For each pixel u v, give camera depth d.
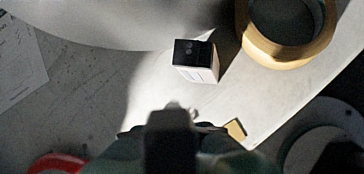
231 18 0.302
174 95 0.303
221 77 0.296
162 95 0.305
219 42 0.301
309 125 0.879
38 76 0.337
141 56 0.315
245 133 0.284
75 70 0.328
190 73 0.246
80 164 0.289
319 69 0.278
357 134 0.872
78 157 0.297
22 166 0.327
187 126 0.076
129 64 0.316
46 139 0.325
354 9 0.277
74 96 0.324
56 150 0.320
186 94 0.301
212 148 0.145
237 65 0.295
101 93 0.318
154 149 0.075
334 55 0.276
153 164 0.075
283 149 0.879
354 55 0.273
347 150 0.775
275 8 0.295
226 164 0.100
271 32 0.292
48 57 0.339
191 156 0.075
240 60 0.295
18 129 0.335
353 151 0.770
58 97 0.328
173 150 0.075
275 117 0.281
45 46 0.342
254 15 0.298
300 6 0.290
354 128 0.877
